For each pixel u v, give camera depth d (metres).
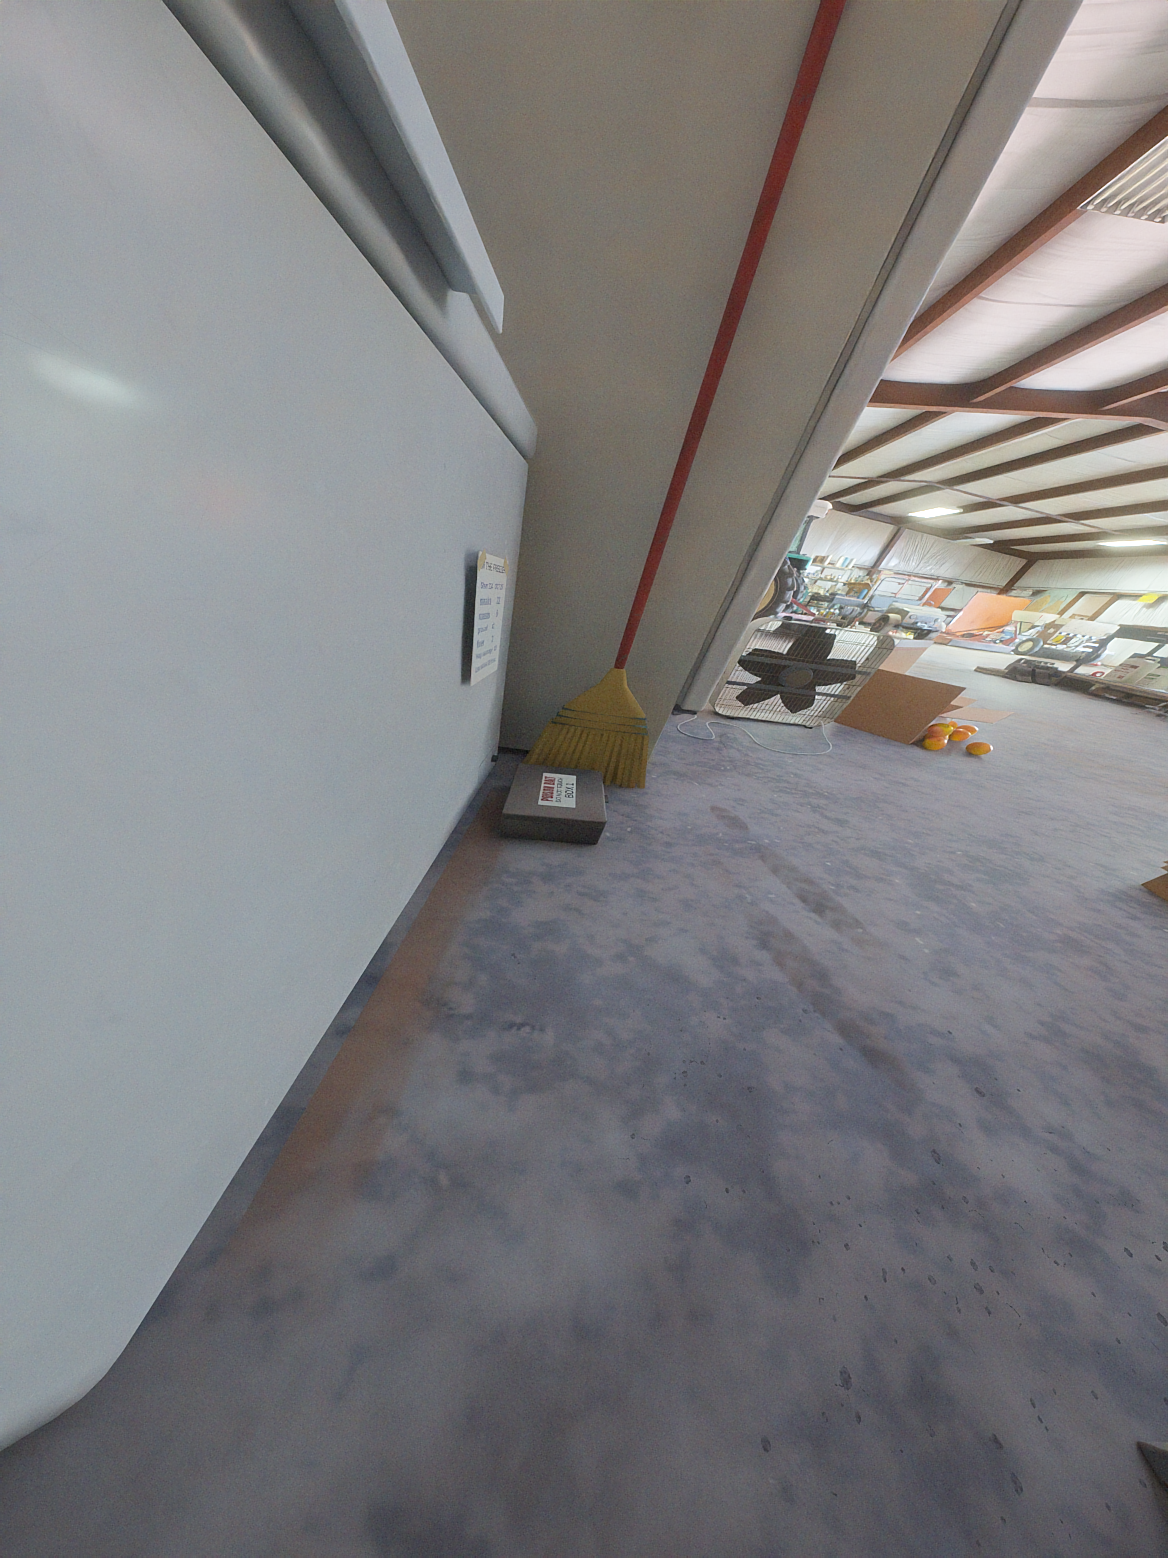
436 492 0.344
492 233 0.520
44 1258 0.179
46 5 0.095
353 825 0.357
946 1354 0.306
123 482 0.134
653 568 0.728
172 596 0.158
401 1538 0.226
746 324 0.560
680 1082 0.450
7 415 0.106
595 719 0.927
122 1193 0.213
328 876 0.337
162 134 0.121
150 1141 0.222
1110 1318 0.333
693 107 0.451
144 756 0.164
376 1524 0.228
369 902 0.441
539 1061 0.451
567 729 0.952
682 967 0.585
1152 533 9.045
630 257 0.526
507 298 0.557
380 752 0.370
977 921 0.761
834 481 9.908
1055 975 0.664
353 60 0.154
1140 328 3.813
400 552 0.313
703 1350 0.294
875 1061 0.499
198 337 0.144
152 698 0.161
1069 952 0.717
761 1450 0.262
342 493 0.234
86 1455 0.235
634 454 0.666
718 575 0.787
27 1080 0.153
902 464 8.311
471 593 0.498
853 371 0.587
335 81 0.162
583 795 0.844
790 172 0.476
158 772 0.171
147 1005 0.197
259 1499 0.230
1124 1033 0.581
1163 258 3.024
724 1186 0.376
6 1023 0.142
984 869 0.927
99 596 0.135
